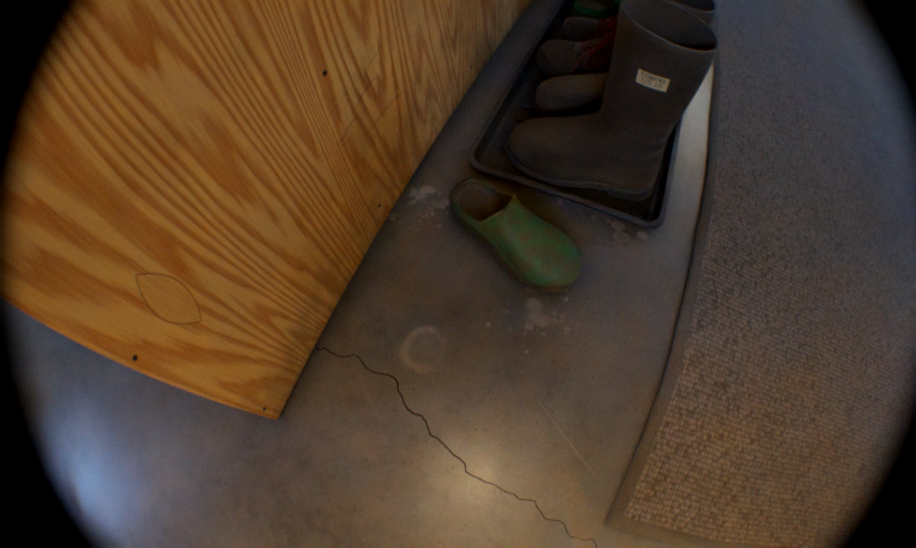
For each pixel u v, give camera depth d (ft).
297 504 1.952
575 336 2.300
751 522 1.674
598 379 2.185
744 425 1.948
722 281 2.345
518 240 2.290
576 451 2.026
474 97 3.134
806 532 1.543
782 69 3.276
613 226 2.581
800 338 2.122
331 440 2.118
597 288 2.412
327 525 1.900
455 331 2.358
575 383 2.187
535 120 2.625
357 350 2.339
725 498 1.776
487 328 2.354
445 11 2.281
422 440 2.105
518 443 2.070
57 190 0.666
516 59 3.322
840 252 2.348
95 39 0.609
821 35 3.722
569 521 1.859
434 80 2.536
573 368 2.223
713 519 1.732
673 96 1.770
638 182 2.448
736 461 1.863
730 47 3.397
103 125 0.754
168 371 1.258
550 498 1.926
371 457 2.072
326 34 1.479
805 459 1.774
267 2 1.122
